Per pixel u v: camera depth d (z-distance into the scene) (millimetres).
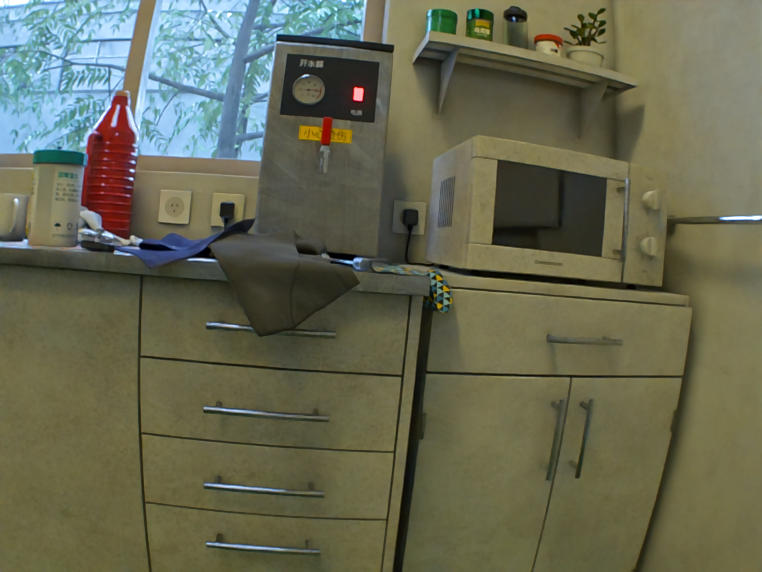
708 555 927
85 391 864
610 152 1521
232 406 900
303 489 927
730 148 1006
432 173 1382
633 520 1116
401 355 929
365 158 1175
